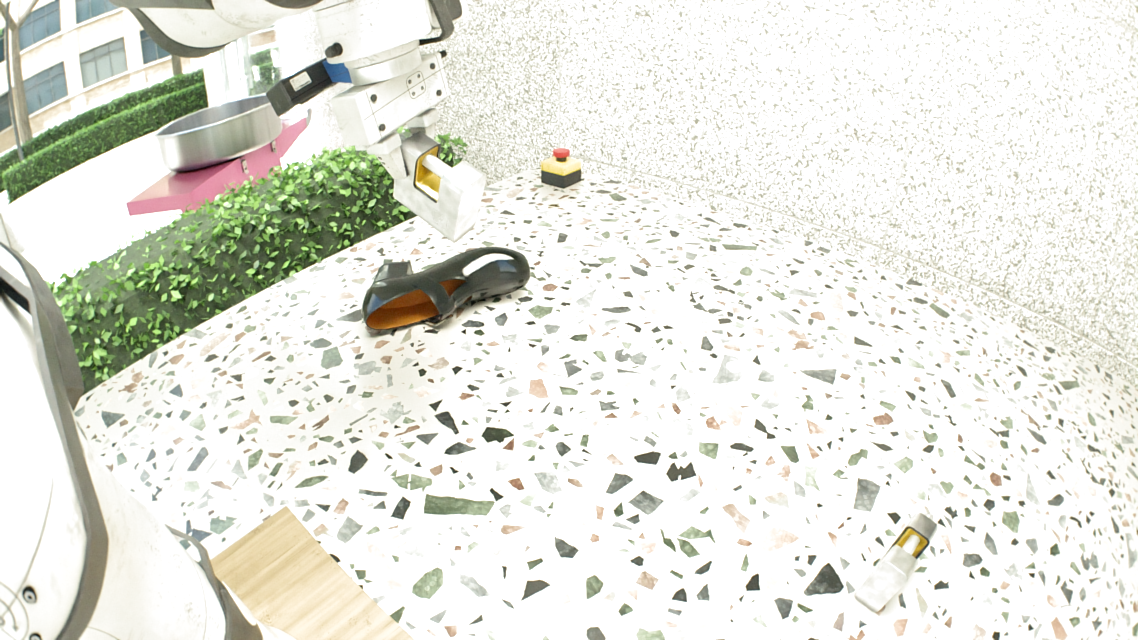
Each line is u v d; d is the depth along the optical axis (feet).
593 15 3.942
